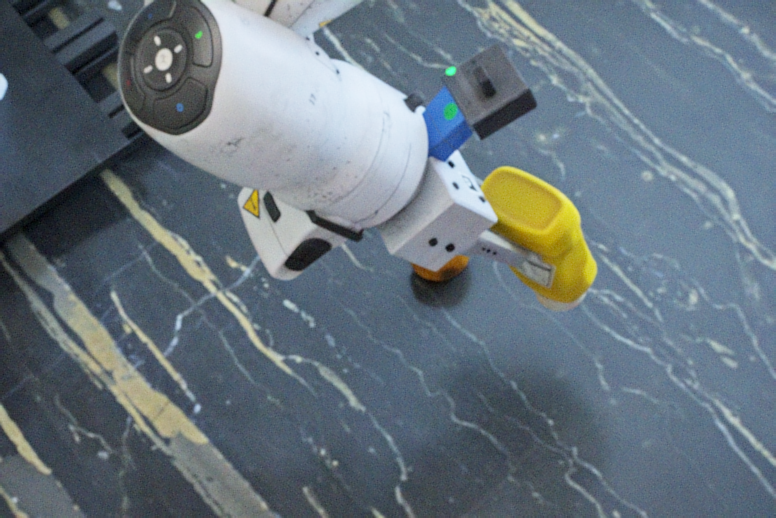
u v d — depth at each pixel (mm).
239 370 1083
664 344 1063
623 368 1056
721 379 1044
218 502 1028
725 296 1080
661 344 1064
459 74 759
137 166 1191
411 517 1009
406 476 1026
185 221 1158
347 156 692
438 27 1242
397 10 1257
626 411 1038
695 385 1044
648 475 1010
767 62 1194
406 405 1056
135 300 1123
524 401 1049
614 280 1096
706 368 1050
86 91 1239
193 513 1025
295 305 1108
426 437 1041
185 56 620
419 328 1088
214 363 1087
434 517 1008
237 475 1038
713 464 1010
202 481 1037
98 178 1188
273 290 1117
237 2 680
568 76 1202
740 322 1067
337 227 734
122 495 1037
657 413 1035
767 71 1189
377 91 711
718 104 1175
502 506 1008
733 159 1145
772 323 1065
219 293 1120
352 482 1027
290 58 645
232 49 616
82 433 1066
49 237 1161
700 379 1046
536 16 1240
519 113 755
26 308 1128
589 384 1052
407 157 725
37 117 1170
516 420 1042
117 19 1280
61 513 1033
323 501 1021
